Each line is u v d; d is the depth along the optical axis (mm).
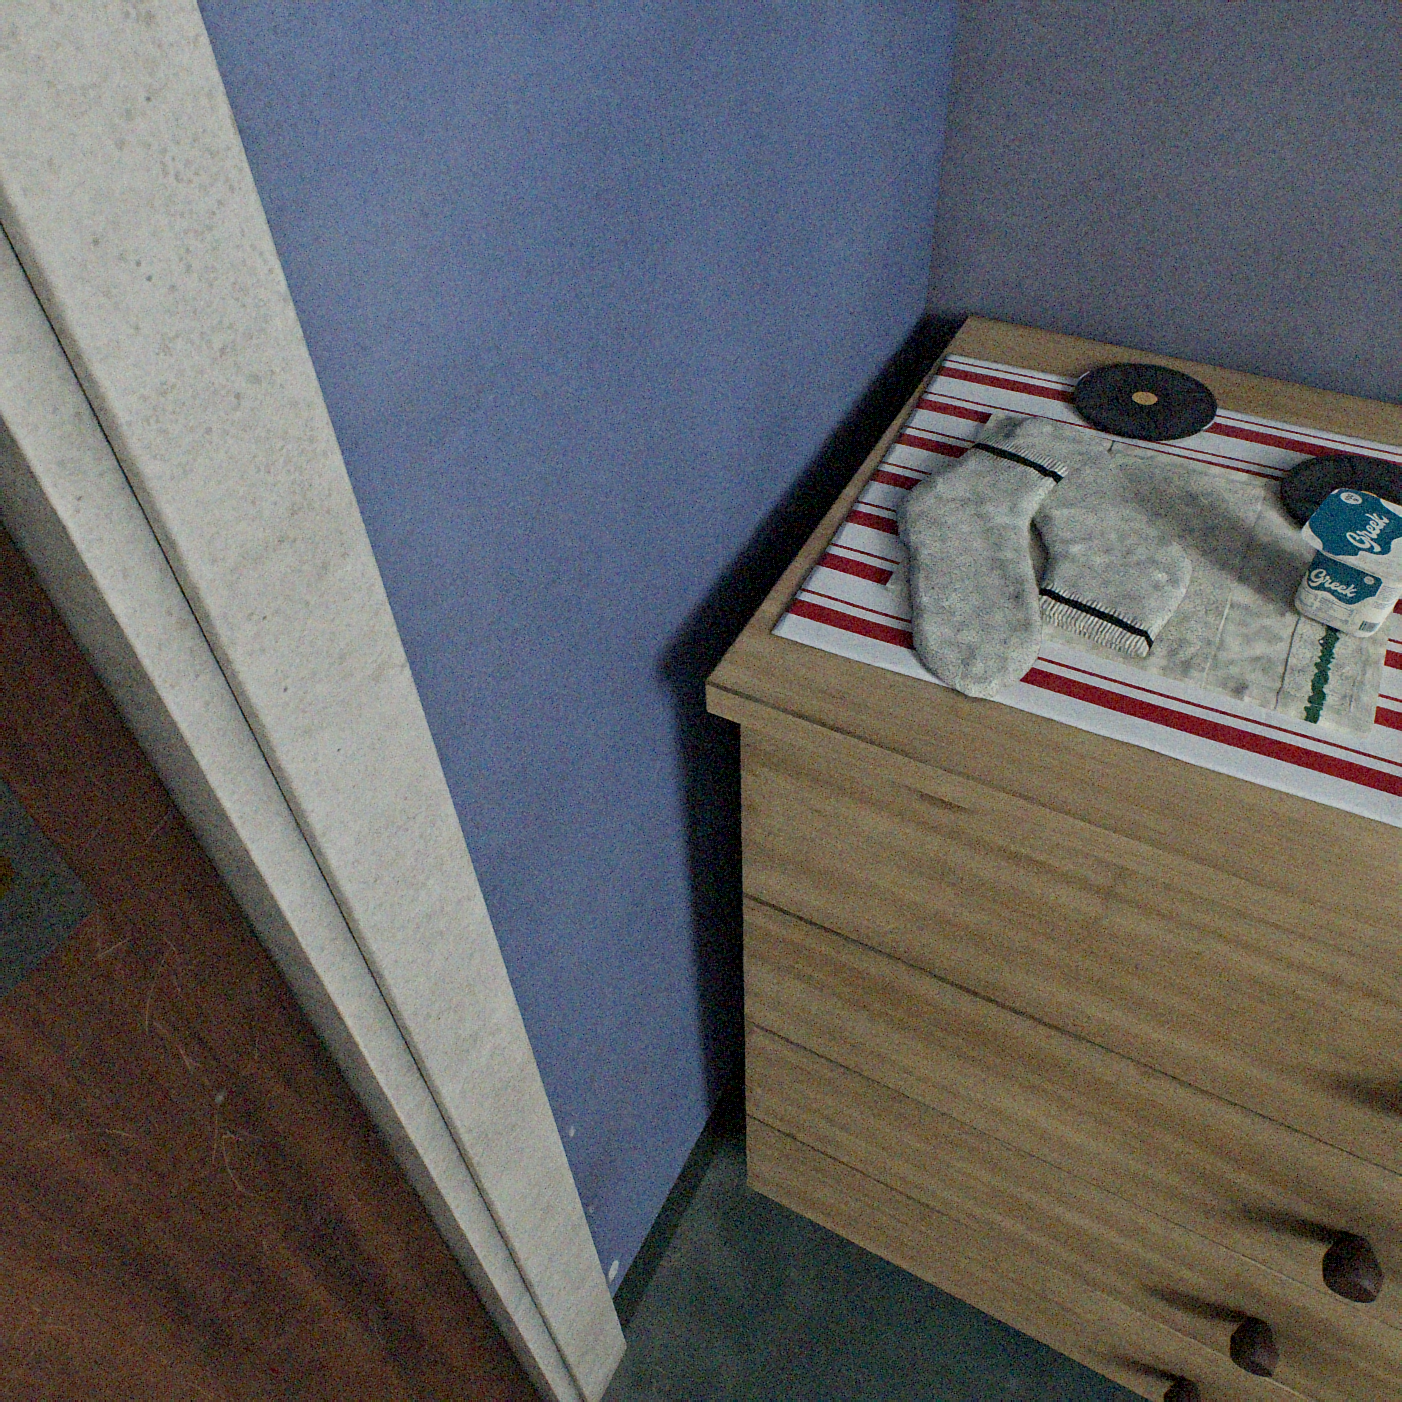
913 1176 905
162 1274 448
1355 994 523
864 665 594
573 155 409
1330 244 714
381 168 328
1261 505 667
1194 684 573
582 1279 864
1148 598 603
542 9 368
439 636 432
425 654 427
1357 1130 590
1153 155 729
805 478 755
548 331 431
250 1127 469
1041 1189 811
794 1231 1153
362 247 331
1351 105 661
